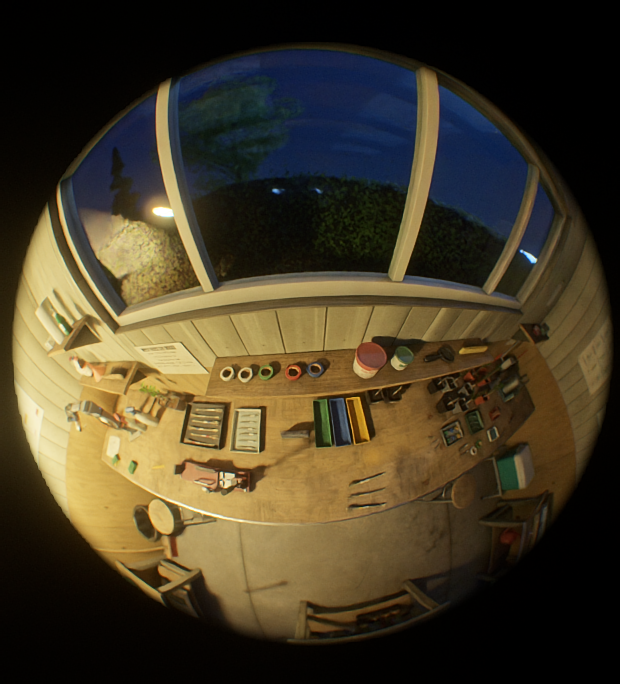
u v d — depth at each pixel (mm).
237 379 509
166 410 791
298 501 548
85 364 376
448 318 504
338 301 442
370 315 472
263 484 595
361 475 624
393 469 626
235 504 508
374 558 603
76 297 187
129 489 513
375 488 573
